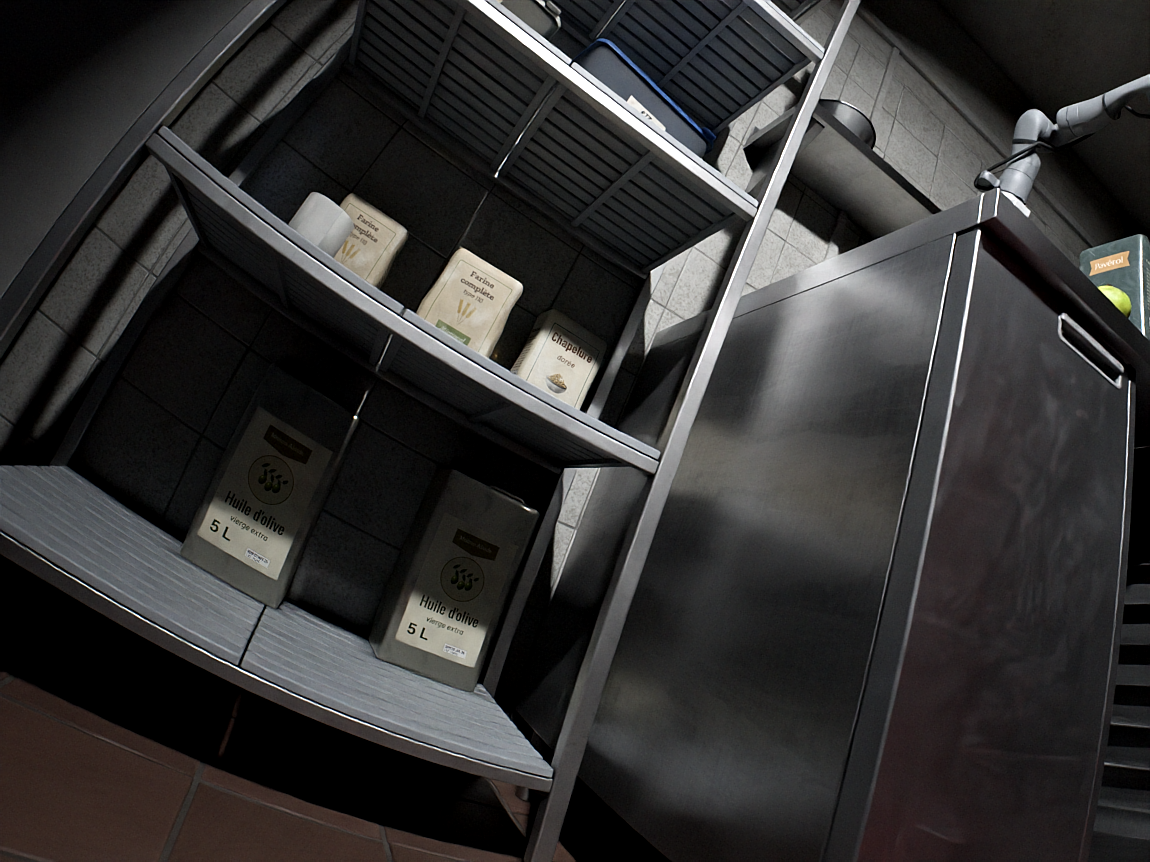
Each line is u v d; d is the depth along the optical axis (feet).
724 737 1.608
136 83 1.700
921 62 7.168
